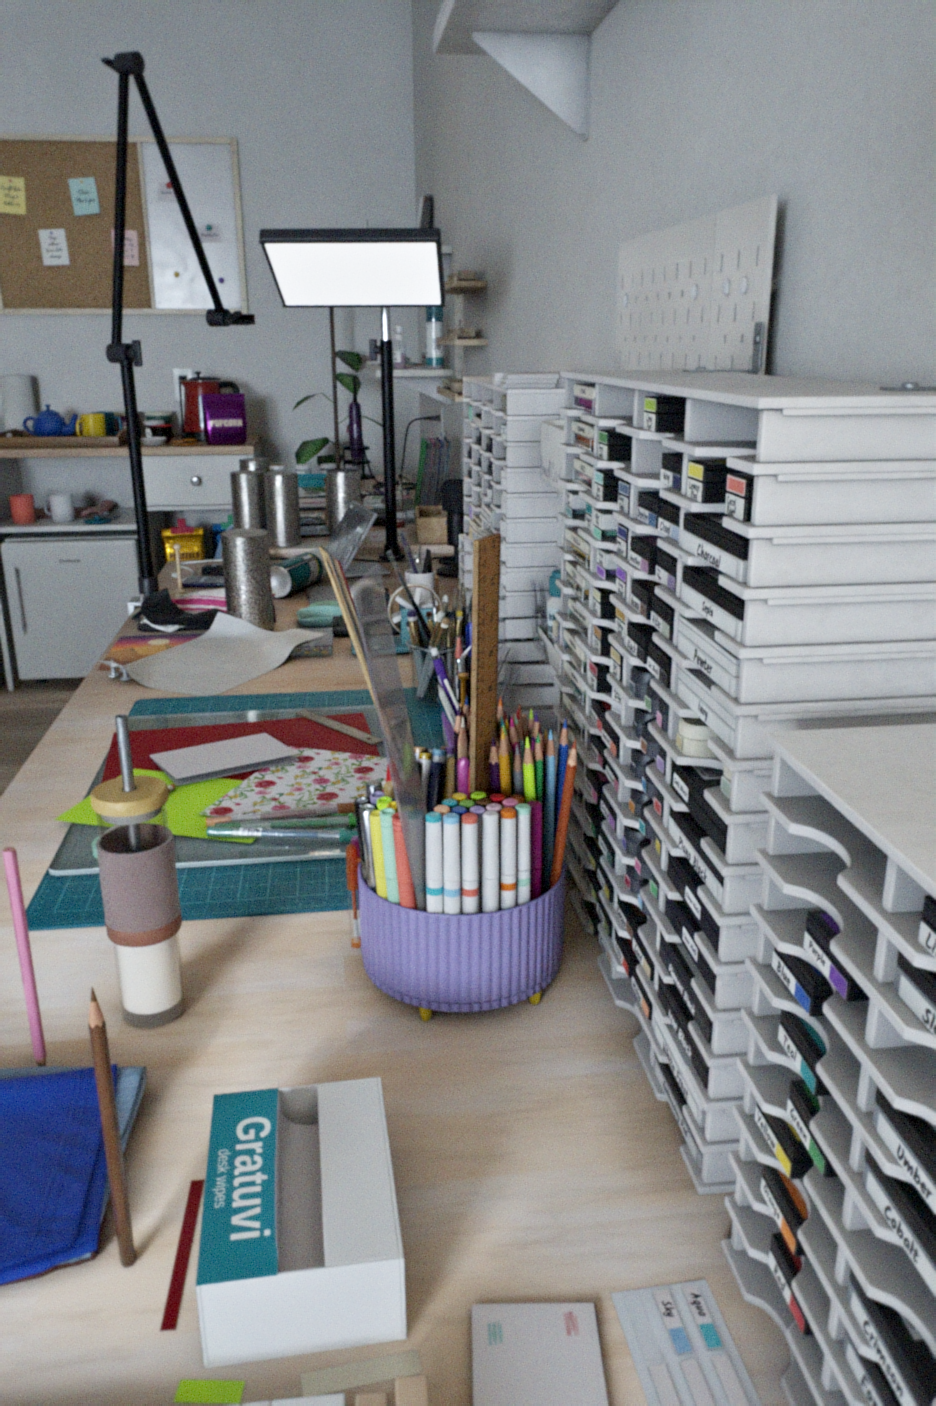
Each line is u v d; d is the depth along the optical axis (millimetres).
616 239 1323
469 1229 597
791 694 532
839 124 746
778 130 845
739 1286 558
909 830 393
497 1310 543
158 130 1888
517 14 1315
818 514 505
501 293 2196
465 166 2647
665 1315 543
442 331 3057
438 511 2699
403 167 4031
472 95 2477
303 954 864
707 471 567
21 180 3874
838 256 756
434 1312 546
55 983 827
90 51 3789
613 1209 610
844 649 525
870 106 704
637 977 745
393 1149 656
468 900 743
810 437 494
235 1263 513
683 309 1013
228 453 3797
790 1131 504
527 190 1874
